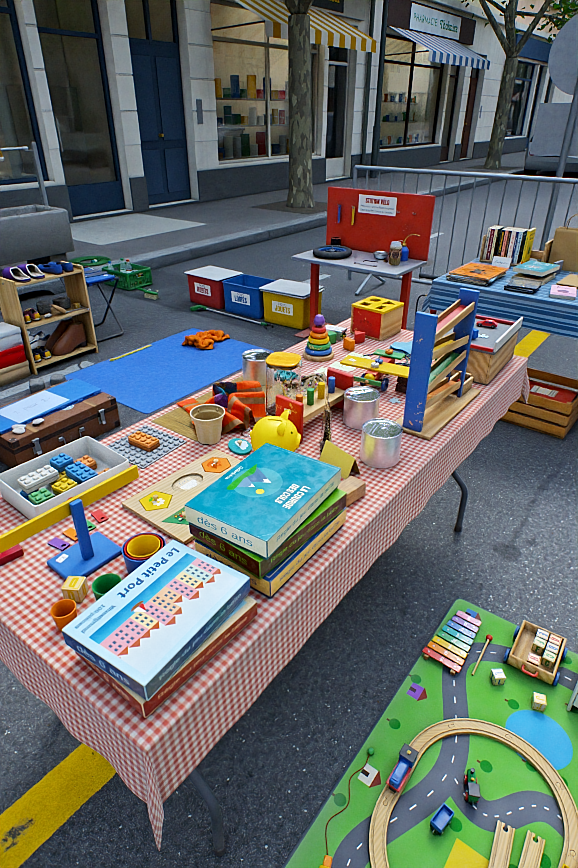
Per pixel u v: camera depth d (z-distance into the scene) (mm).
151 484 1344
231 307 4803
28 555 1128
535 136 4928
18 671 1031
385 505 1282
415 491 1429
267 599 1029
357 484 1281
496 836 1333
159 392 3450
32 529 993
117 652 825
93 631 858
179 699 854
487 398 1752
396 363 1969
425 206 3716
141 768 824
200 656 881
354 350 2099
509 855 1299
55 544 1150
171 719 826
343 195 4041
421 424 1527
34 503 1201
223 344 4160
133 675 791
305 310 4392
